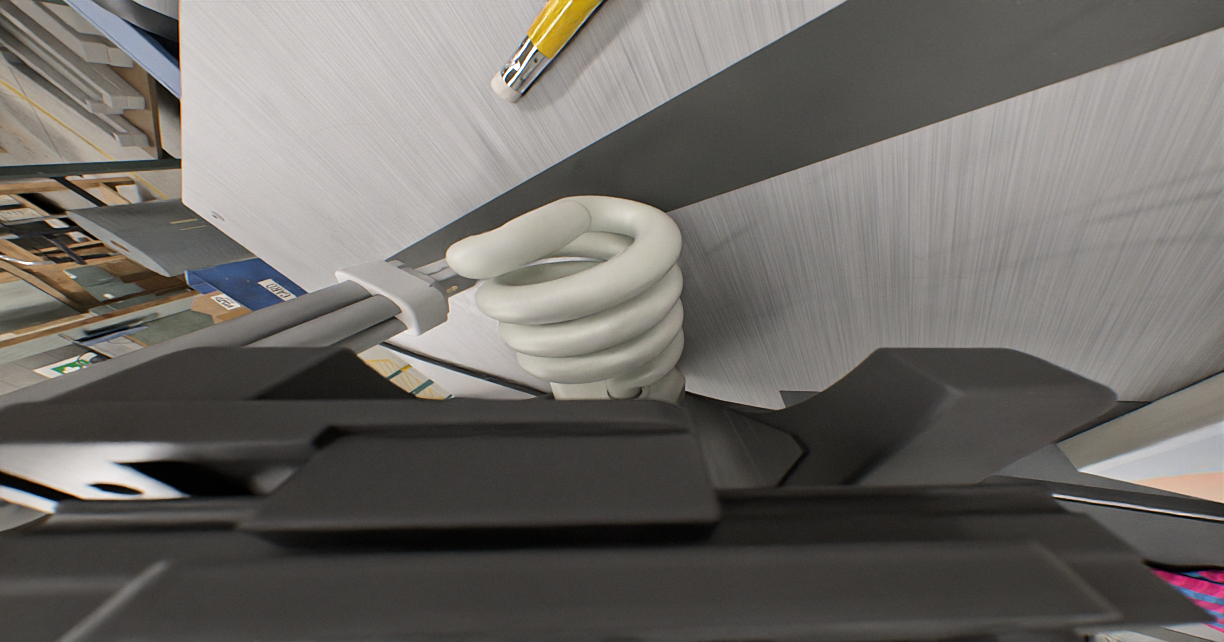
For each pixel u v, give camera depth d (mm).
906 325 92
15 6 969
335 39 89
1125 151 54
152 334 3220
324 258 201
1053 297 74
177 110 1413
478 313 182
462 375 279
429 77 88
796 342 112
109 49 965
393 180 124
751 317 111
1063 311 75
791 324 107
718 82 66
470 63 81
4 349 2241
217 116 134
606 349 81
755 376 135
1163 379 78
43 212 3315
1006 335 84
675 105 72
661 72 69
